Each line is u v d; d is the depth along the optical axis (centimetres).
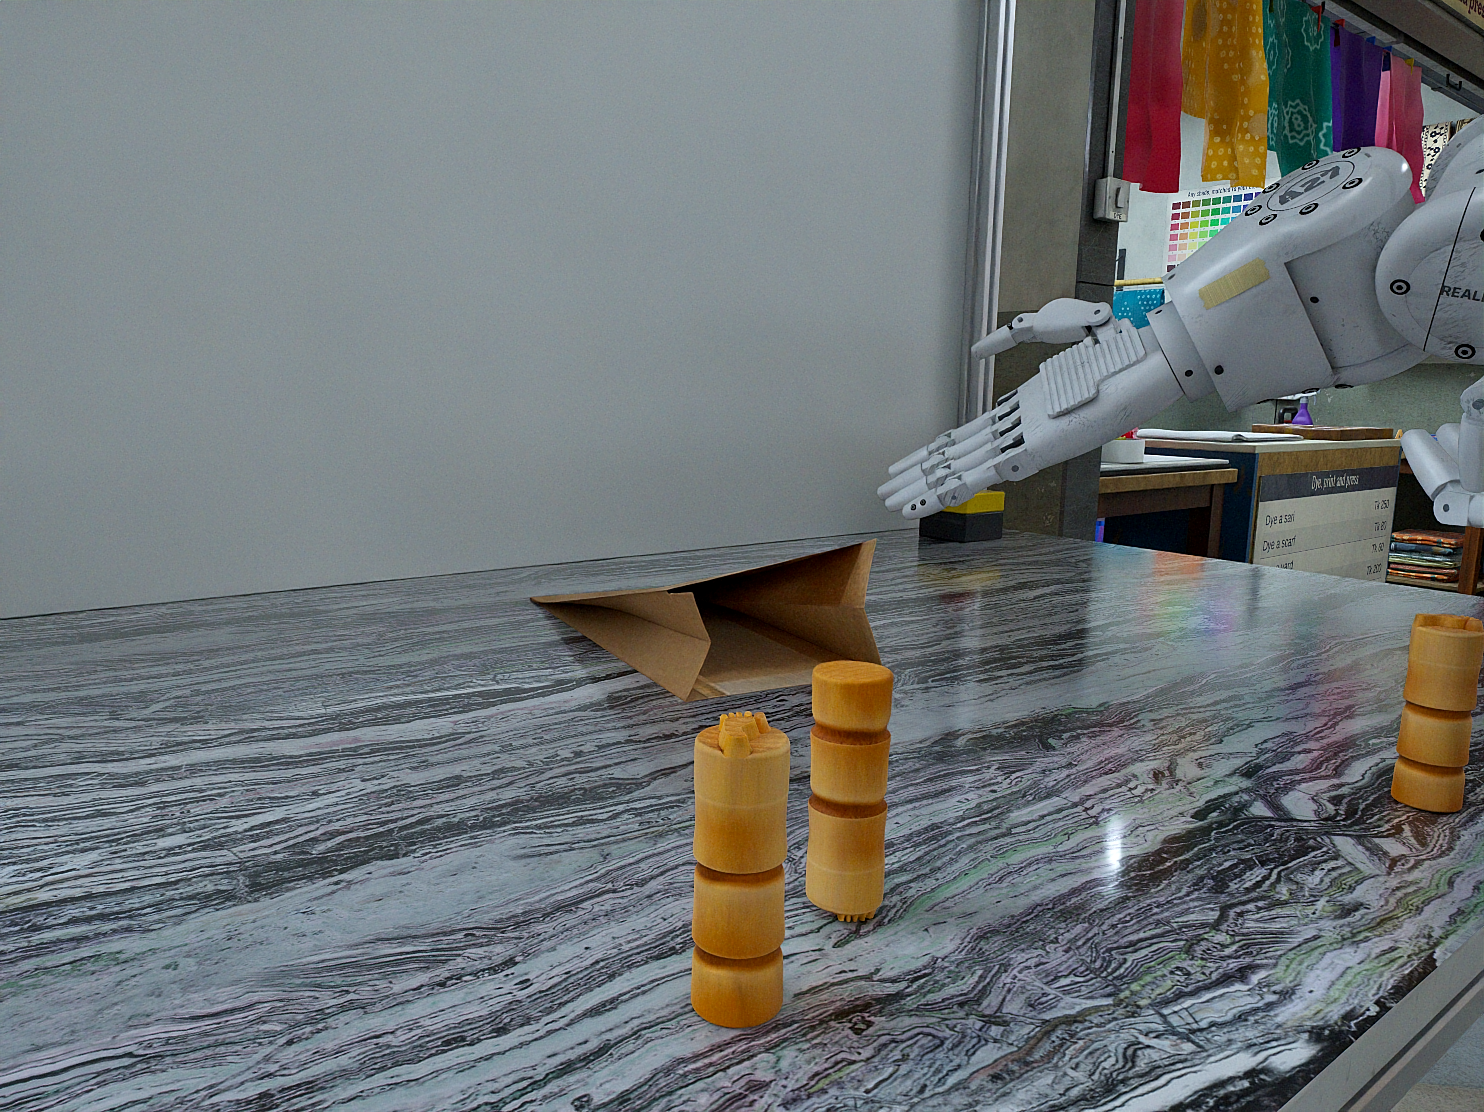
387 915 32.5
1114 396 54.2
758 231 105.7
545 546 95.5
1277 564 285.0
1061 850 38.1
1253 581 94.9
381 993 28.3
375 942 30.9
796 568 68.5
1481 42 321.9
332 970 29.4
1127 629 74.3
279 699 54.1
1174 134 234.9
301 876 34.9
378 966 29.6
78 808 40.0
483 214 87.5
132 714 51.2
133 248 72.1
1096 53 199.3
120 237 71.6
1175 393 54.2
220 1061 25.4
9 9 66.2
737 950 26.6
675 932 31.8
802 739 49.6
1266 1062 26.2
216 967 29.4
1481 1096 148.6
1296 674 63.1
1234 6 247.0
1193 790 44.1
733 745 25.8
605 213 94.6
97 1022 26.8
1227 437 276.7
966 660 64.8
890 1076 25.3
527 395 92.3
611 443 98.3
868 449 120.0
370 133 80.9
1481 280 43.7
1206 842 39.0
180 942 30.7
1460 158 47.0
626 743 48.5
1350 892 35.3
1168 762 47.5
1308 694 58.9
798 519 114.6
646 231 97.5
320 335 80.6
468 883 34.6
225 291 76.1
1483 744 50.9
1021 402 59.8
